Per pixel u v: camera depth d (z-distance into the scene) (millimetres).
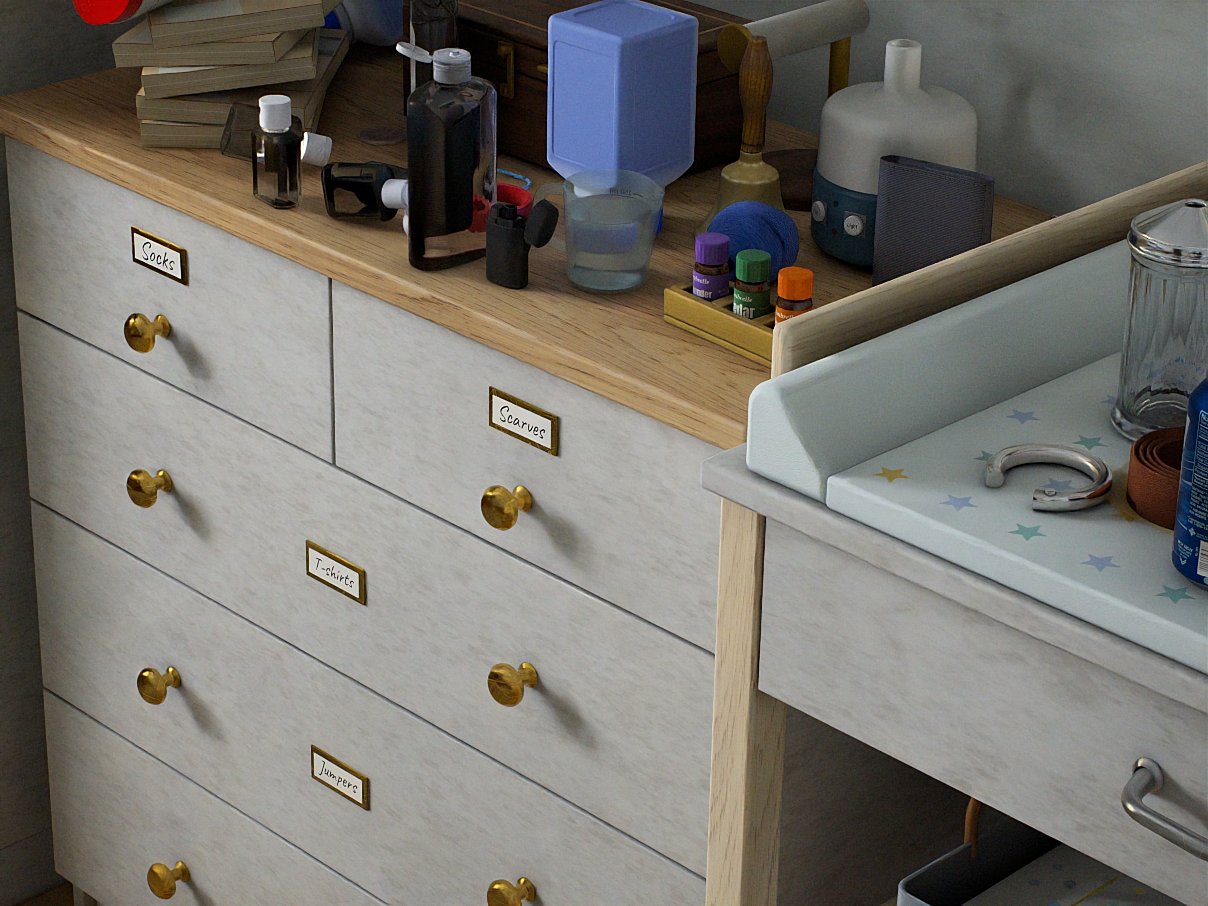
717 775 1967
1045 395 1905
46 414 2674
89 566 2696
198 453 2515
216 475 2505
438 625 2339
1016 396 1903
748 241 2192
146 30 2495
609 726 2220
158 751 2702
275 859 2611
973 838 2081
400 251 2278
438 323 2207
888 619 1812
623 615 2171
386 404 2305
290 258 2317
